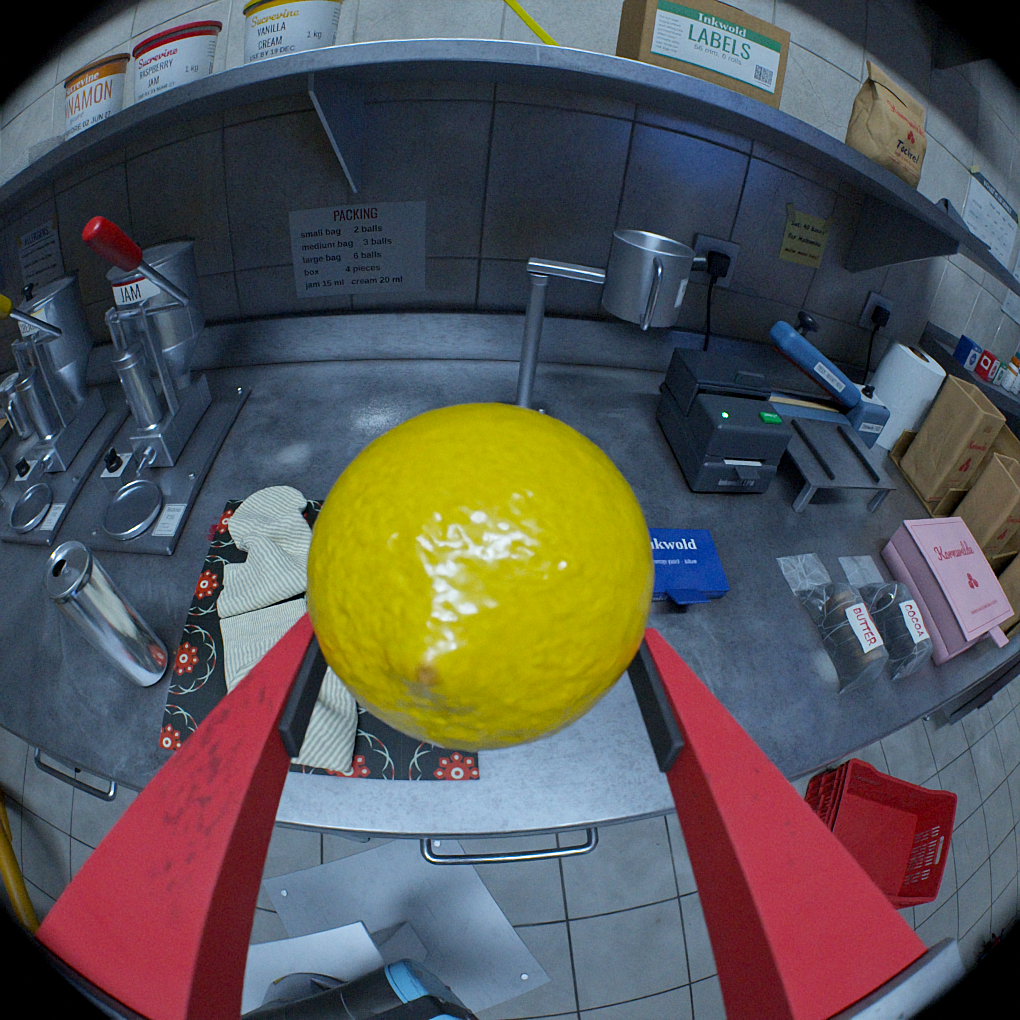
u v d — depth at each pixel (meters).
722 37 0.273
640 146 0.541
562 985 0.699
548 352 0.773
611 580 0.065
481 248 0.656
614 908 0.866
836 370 0.626
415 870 0.901
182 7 0.224
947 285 0.662
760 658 0.433
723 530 0.555
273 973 0.259
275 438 0.593
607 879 0.926
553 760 0.354
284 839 0.902
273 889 0.783
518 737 0.068
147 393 0.455
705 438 0.550
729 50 0.284
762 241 0.650
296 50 0.270
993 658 0.421
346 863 0.883
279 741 0.064
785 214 0.608
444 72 0.355
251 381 0.686
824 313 0.749
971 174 0.437
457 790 0.329
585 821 0.318
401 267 0.660
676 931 0.805
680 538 0.514
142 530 0.440
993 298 0.658
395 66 0.292
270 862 0.845
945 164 0.447
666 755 0.072
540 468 0.066
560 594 0.061
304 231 0.590
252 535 0.437
